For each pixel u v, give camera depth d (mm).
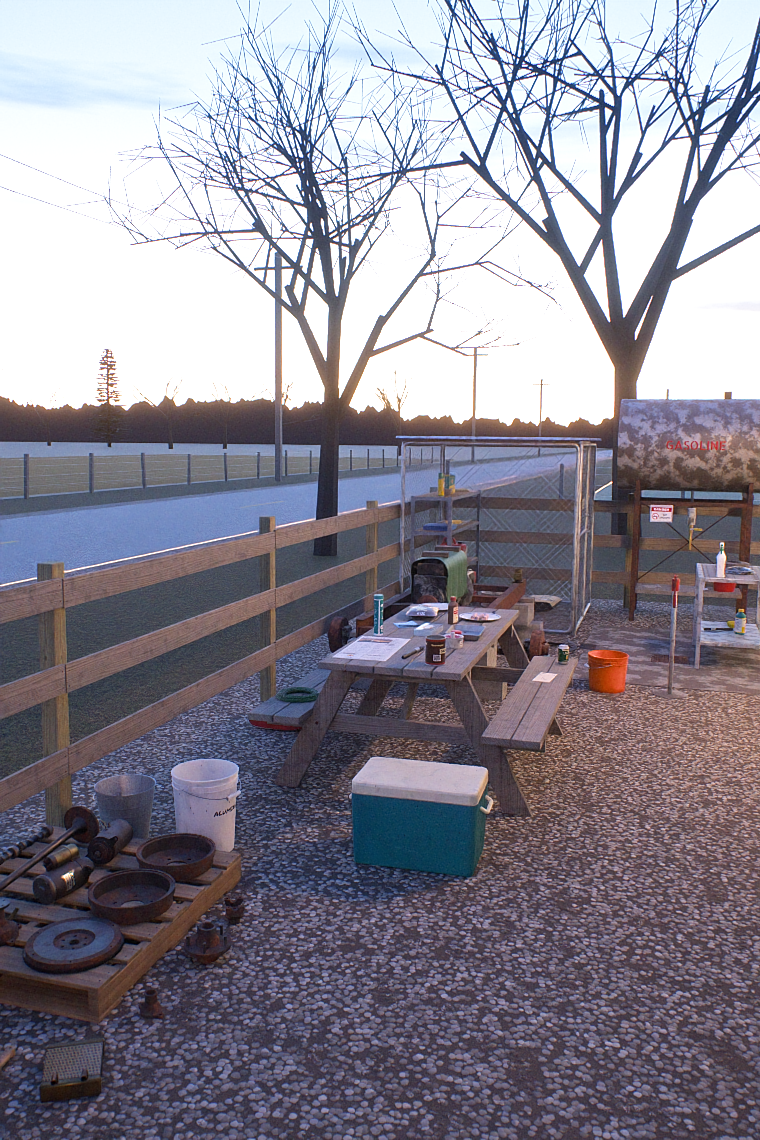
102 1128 2588
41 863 3913
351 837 4497
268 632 6738
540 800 4988
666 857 4320
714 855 4347
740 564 8334
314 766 5464
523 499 11000
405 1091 2749
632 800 5003
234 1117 2636
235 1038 2982
